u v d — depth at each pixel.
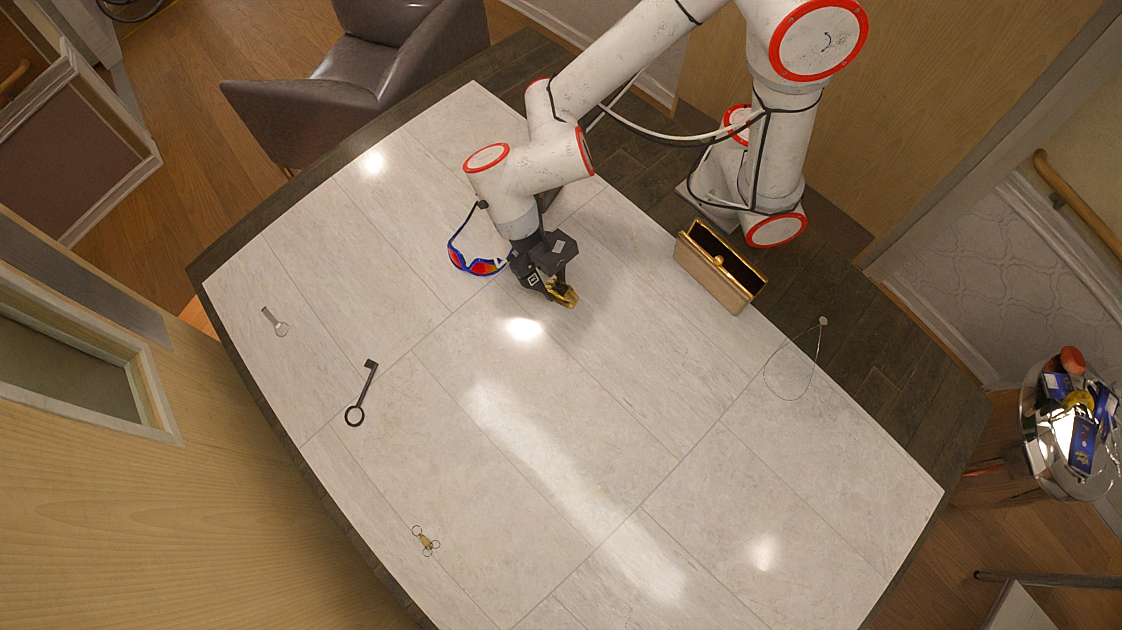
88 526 0.342
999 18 0.822
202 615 0.415
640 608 0.724
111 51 2.379
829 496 0.795
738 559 0.755
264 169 2.025
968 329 1.606
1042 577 1.064
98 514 0.366
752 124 0.635
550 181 0.706
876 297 0.954
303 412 0.839
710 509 0.790
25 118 1.314
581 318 0.923
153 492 0.479
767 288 0.956
